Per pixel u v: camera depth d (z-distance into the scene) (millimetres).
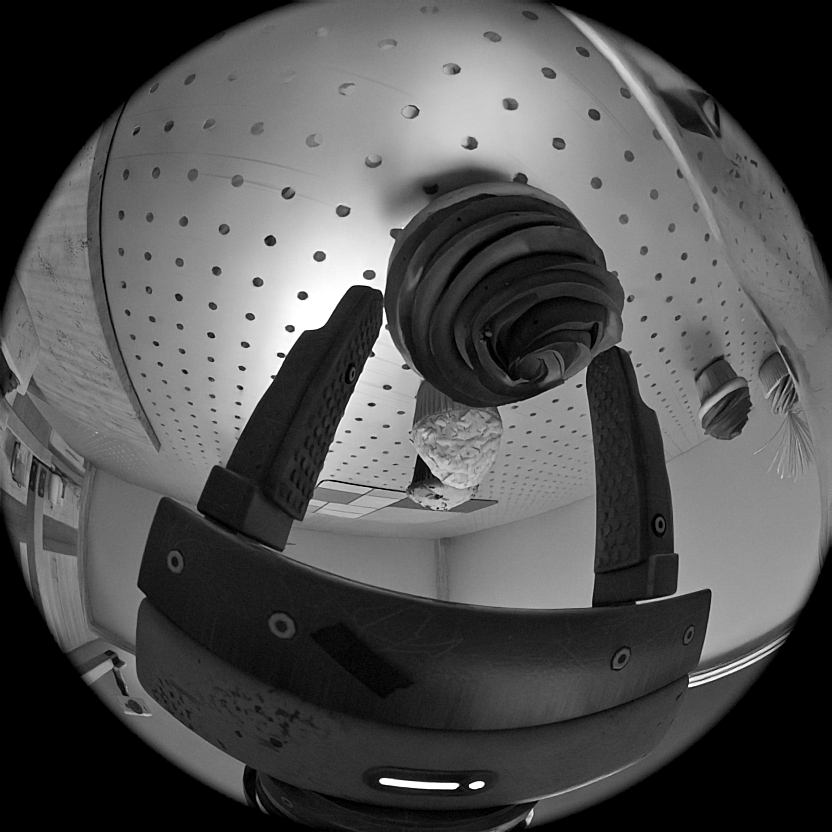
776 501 177
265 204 85
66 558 444
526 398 101
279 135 59
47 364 84
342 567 813
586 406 238
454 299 69
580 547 590
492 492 467
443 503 273
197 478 398
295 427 59
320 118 57
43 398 118
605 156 64
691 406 251
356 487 400
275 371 180
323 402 68
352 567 830
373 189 88
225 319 135
